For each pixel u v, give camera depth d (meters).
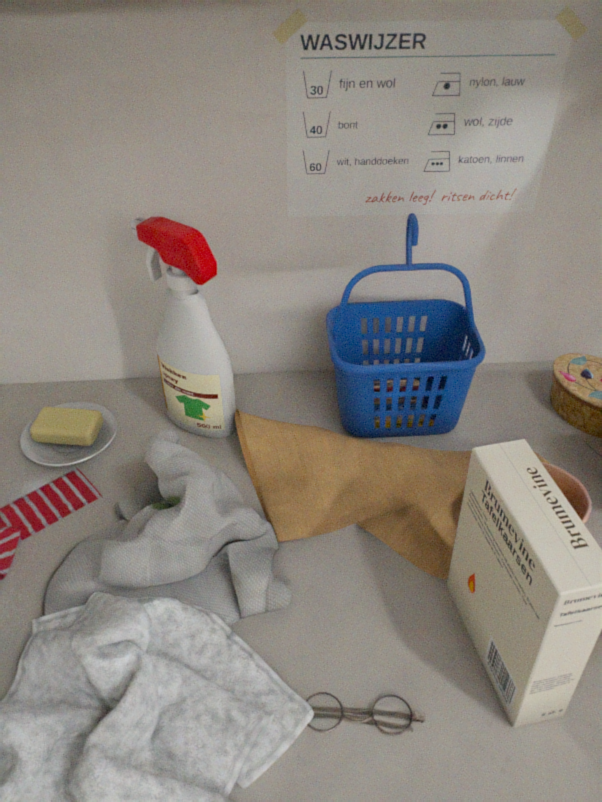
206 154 0.812
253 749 0.591
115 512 0.811
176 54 0.745
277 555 0.761
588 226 0.891
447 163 0.831
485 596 0.626
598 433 0.886
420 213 0.869
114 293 0.920
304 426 0.871
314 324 0.964
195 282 0.769
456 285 0.936
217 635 0.680
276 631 0.691
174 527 0.678
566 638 0.534
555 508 0.553
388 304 0.906
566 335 0.995
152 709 0.598
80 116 0.779
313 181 0.837
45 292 0.914
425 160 0.827
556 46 0.756
